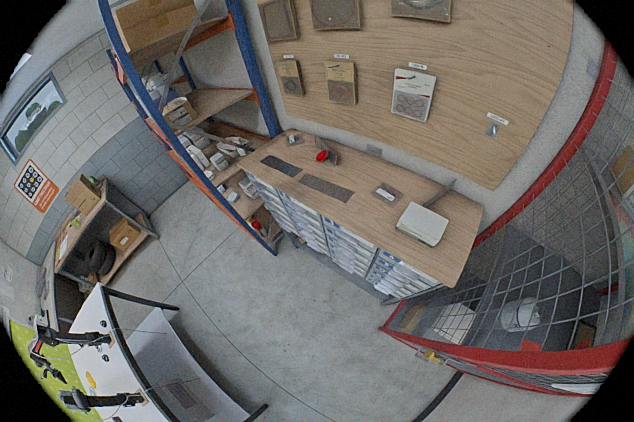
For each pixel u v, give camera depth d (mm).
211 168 972
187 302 1391
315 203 604
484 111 317
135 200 1847
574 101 126
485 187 461
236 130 1200
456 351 268
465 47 230
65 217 1020
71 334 247
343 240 676
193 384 770
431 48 281
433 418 537
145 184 1884
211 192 837
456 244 465
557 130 206
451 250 458
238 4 360
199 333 1217
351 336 1164
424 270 441
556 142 225
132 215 1881
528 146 296
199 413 550
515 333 269
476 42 203
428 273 438
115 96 1046
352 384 932
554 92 152
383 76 420
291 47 486
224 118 1304
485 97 290
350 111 592
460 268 424
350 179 649
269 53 574
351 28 340
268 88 756
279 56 545
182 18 337
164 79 932
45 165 625
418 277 516
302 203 629
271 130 912
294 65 530
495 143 352
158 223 1998
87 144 1032
